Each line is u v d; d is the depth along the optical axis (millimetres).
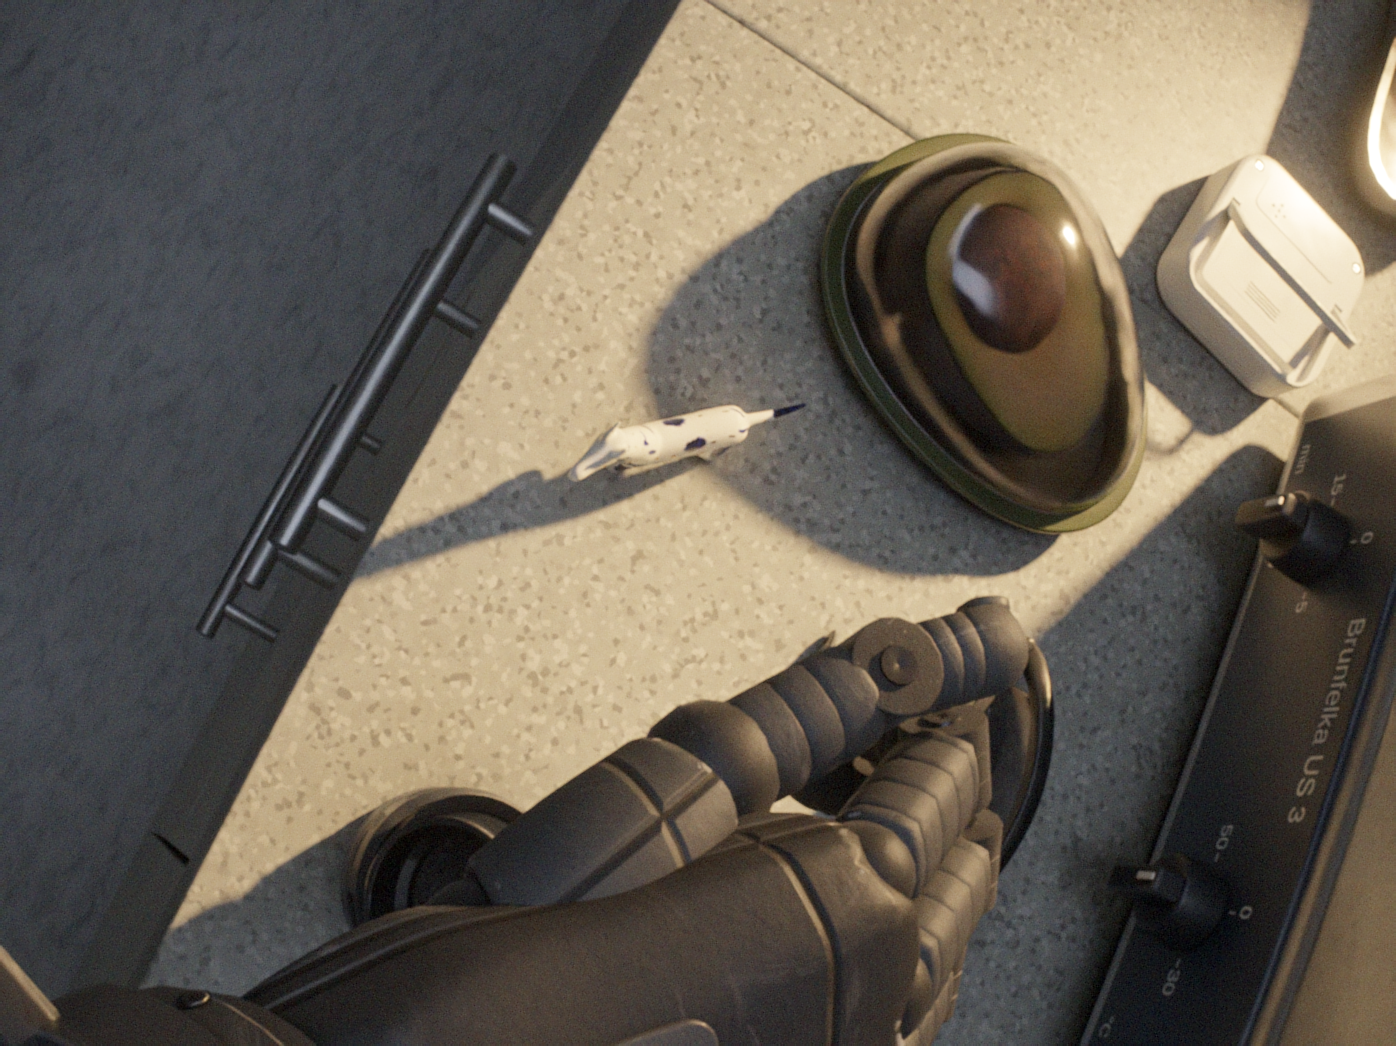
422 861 408
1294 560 511
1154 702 561
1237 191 575
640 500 507
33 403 1302
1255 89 615
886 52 558
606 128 520
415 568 482
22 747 1266
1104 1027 502
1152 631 564
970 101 567
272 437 1367
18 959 1242
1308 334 578
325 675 469
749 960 194
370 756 470
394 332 600
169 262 1354
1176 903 474
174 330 1349
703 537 513
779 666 516
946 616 237
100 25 1356
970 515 545
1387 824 434
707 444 487
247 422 1361
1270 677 515
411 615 480
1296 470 556
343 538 886
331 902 461
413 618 480
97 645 1297
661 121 526
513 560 492
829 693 223
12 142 1319
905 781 226
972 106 567
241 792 457
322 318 1393
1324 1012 419
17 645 1275
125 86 1358
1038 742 499
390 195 1427
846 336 520
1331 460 539
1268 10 624
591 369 507
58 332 1316
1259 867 473
